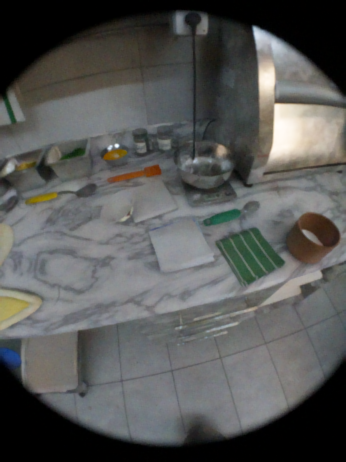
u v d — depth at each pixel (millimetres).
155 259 515
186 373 1032
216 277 476
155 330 652
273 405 885
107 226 594
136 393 974
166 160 806
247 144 585
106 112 756
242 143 613
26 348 602
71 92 664
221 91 663
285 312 1210
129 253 530
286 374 983
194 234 545
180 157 678
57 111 702
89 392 972
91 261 519
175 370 1045
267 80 454
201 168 722
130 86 700
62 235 579
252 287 457
